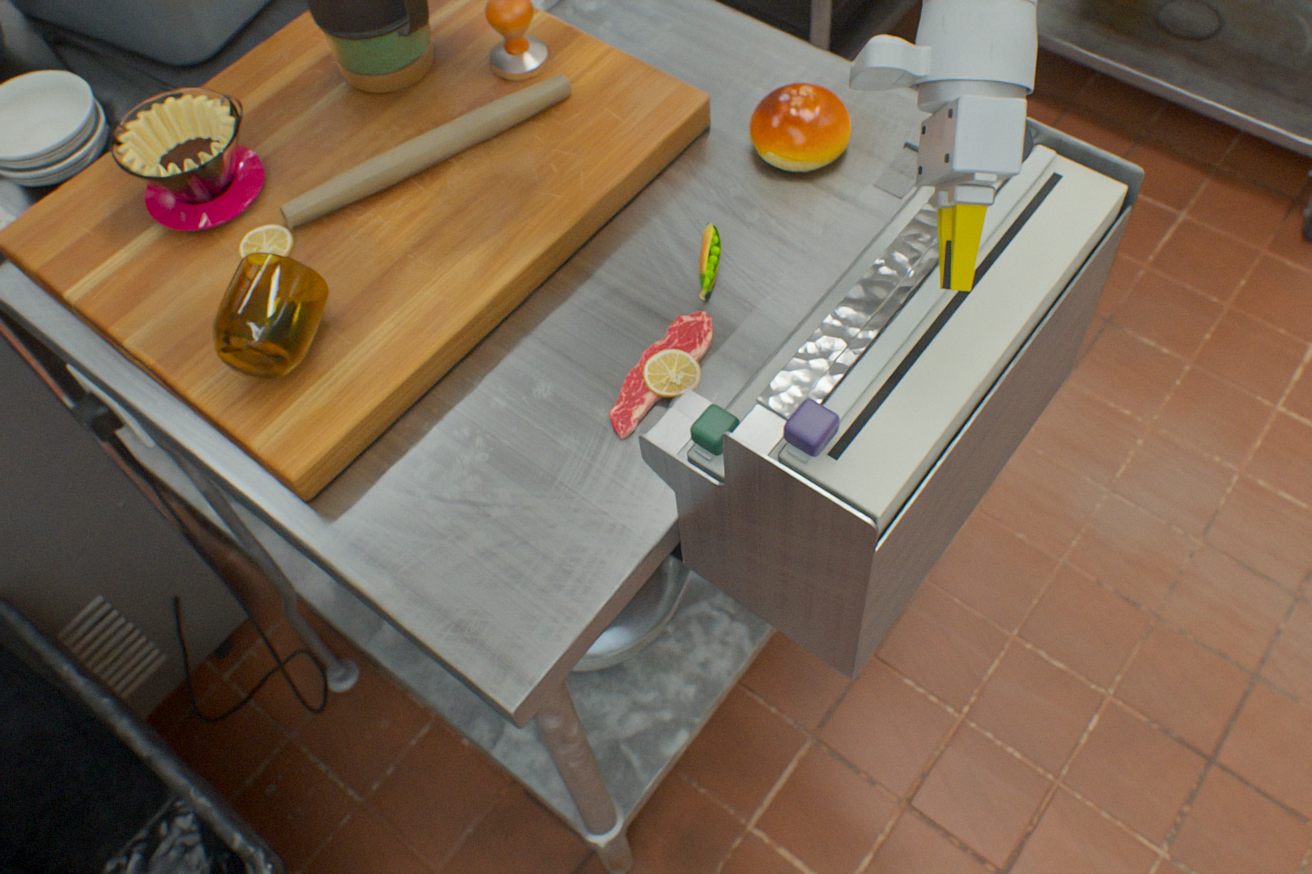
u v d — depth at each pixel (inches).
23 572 54.61
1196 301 85.80
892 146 46.57
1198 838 65.12
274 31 52.87
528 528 37.89
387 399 39.42
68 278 42.96
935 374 31.98
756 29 51.02
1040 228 34.68
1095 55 89.79
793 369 31.96
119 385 42.12
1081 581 74.06
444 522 38.20
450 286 41.68
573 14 52.31
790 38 50.58
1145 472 78.13
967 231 29.16
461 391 41.09
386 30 44.88
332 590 66.36
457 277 41.90
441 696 62.48
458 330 40.73
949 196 29.37
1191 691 69.72
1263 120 84.89
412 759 70.17
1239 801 66.10
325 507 38.77
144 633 63.59
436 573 37.18
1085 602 73.25
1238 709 69.03
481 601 36.54
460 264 42.24
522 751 60.57
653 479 38.65
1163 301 85.98
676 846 66.46
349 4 43.59
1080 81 99.45
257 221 44.03
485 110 45.05
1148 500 76.94
